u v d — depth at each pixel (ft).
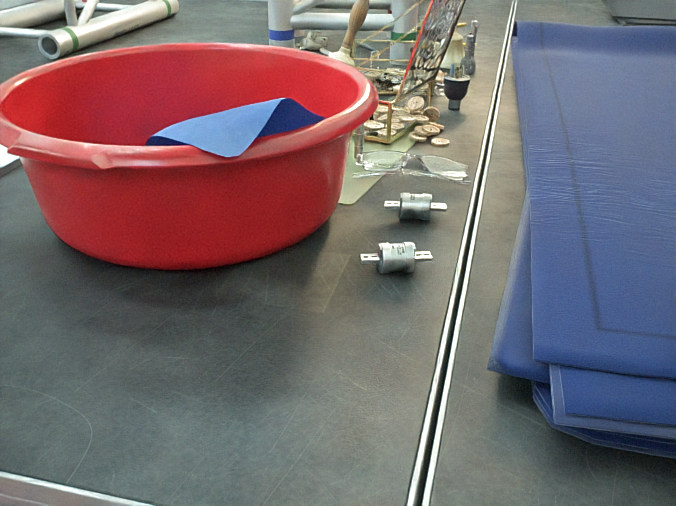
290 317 1.978
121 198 1.982
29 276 2.158
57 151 1.849
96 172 1.945
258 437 1.560
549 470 1.483
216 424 1.594
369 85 2.382
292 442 1.547
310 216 2.263
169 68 2.894
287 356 1.819
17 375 1.739
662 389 1.534
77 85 2.689
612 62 4.119
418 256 2.184
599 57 4.224
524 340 1.738
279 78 2.865
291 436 1.563
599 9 6.473
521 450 1.534
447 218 2.551
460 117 3.596
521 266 2.061
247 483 1.443
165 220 2.019
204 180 1.956
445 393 1.703
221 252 2.121
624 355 1.614
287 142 1.937
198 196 1.983
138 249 2.090
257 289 2.107
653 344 1.647
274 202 2.104
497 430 1.588
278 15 4.432
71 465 1.480
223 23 5.691
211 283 2.134
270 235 2.169
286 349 1.846
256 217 2.098
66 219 2.133
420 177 2.889
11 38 5.110
